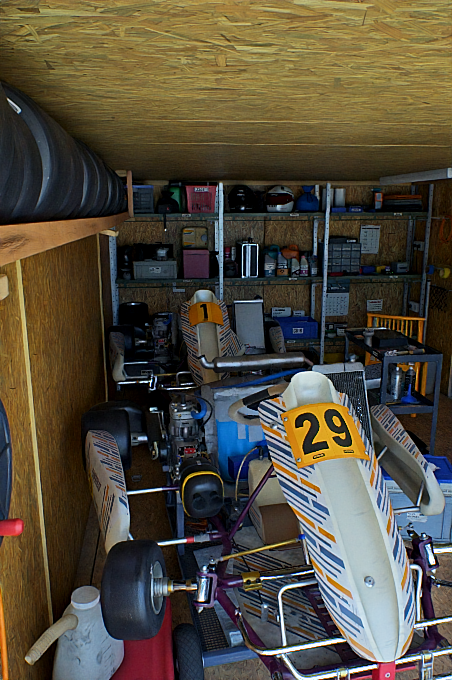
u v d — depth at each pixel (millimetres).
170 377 3793
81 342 3114
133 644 1966
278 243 5621
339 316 5883
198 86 1248
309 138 2184
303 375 1637
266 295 5734
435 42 917
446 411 4770
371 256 5773
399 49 957
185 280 5177
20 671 1656
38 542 1951
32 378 1886
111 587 1453
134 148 2507
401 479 2227
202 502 1829
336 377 2383
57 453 2291
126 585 1450
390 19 804
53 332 2291
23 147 832
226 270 5191
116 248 5444
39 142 949
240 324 4215
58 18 794
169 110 1552
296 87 1263
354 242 5498
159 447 2254
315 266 5322
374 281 5841
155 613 1519
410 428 4406
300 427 1517
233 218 5076
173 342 4141
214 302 3491
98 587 2571
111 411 2454
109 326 4850
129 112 1582
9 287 1678
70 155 1168
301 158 3059
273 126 1859
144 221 4985
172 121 1744
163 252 5224
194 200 5427
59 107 1499
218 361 2644
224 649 2013
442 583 1512
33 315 1933
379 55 994
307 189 5300
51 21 807
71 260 2845
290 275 5391
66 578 2403
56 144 977
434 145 2449
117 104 1460
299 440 1496
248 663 2138
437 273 5253
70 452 2617
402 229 5744
